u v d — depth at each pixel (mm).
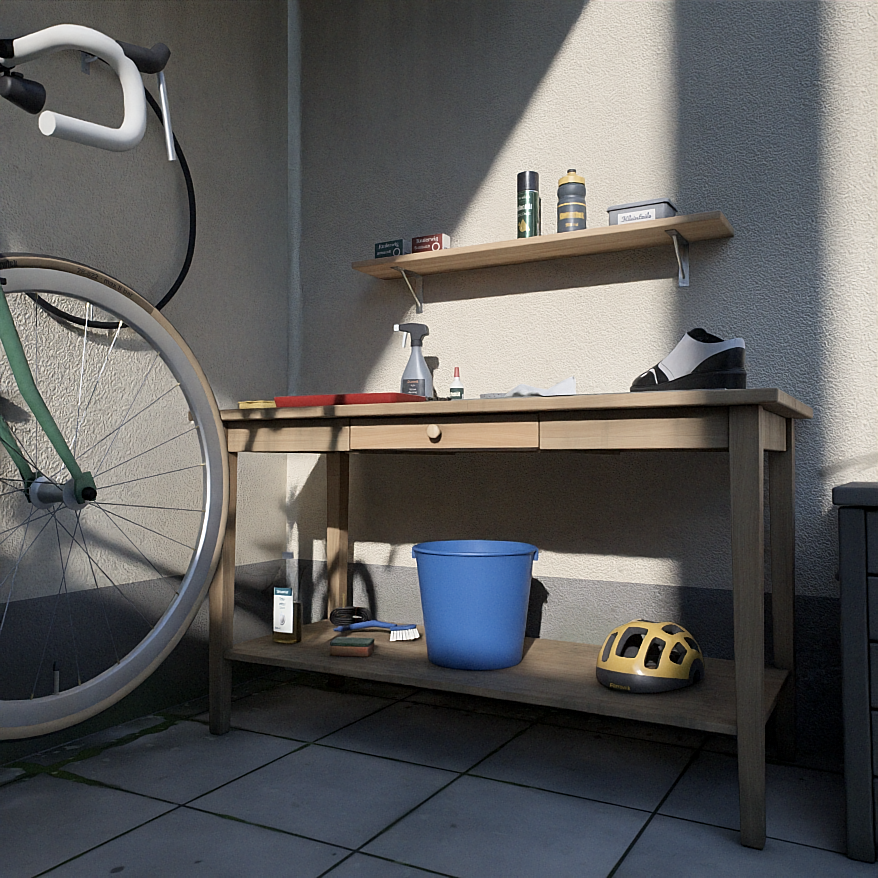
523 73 2330
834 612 1923
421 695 2374
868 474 1897
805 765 1847
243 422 2027
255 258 2576
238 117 2522
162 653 1362
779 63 2013
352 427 1874
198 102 2380
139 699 2167
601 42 2225
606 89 2214
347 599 2565
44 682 1933
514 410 1637
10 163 1880
